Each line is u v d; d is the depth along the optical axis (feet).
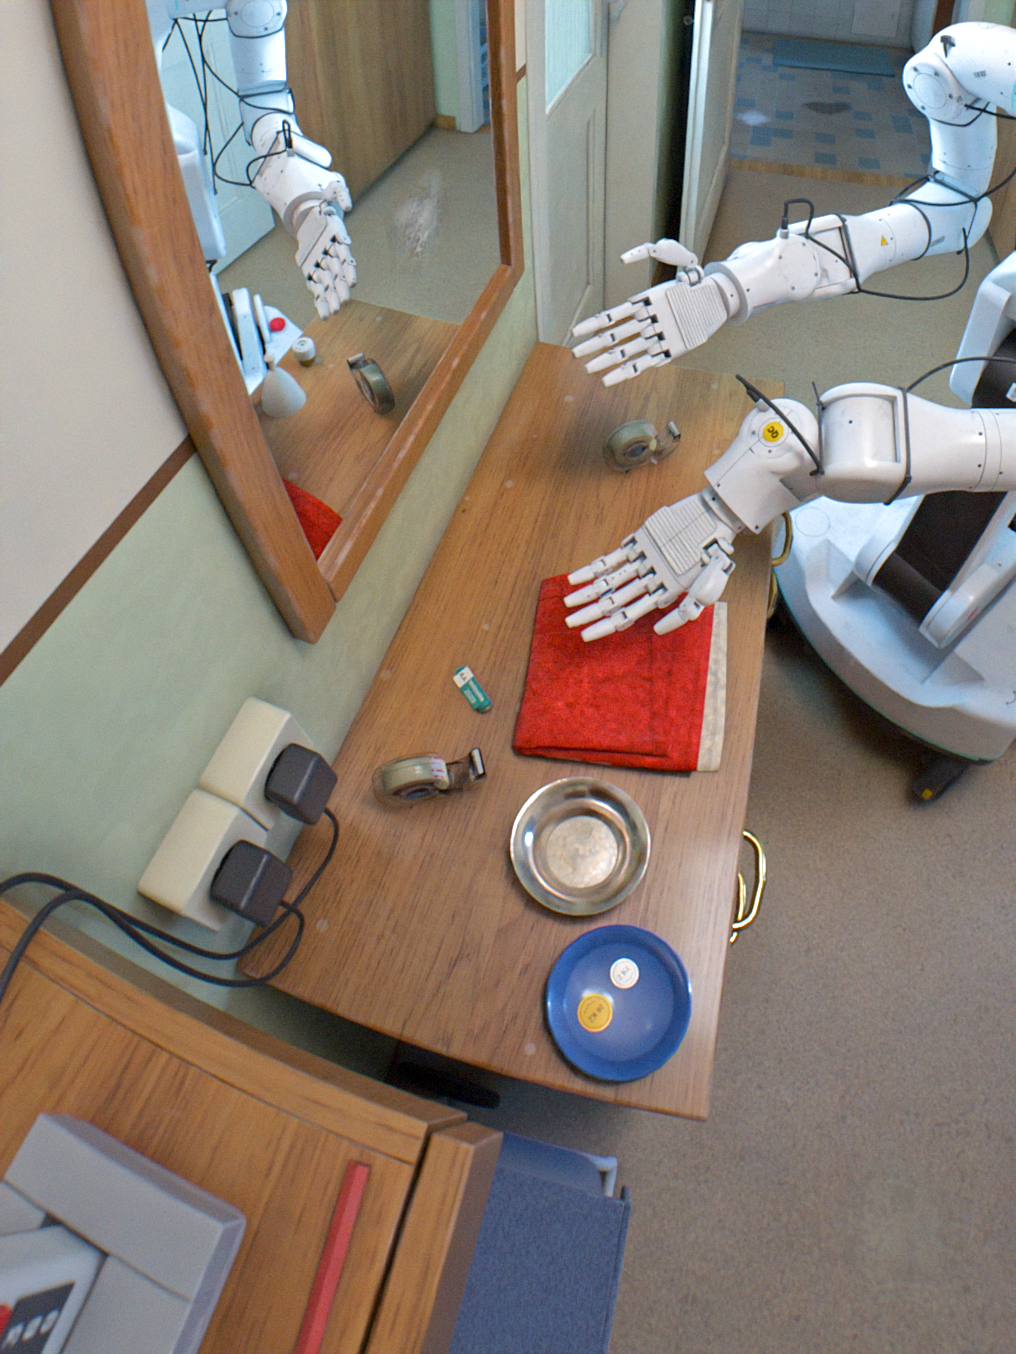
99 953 0.590
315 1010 1.314
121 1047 0.441
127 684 0.932
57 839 0.710
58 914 0.667
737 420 3.096
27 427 0.816
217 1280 0.262
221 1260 0.274
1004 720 2.733
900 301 7.756
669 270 8.175
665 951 1.181
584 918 1.283
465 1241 0.389
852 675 3.286
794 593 3.757
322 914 1.198
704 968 1.177
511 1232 0.772
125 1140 0.359
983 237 8.930
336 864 1.325
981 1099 1.705
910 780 3.258
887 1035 2.006
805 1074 1.874
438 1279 0.310
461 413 2.586
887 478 1.884
